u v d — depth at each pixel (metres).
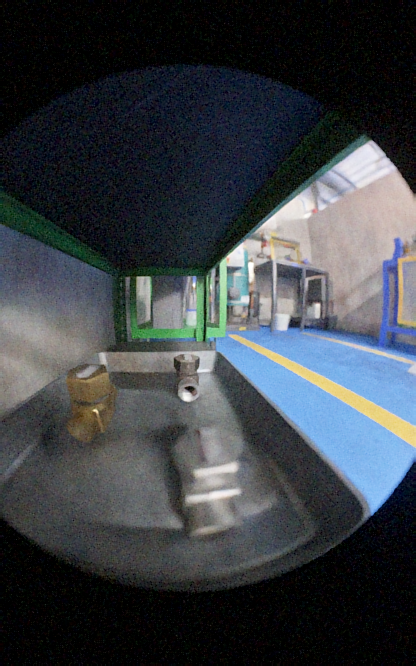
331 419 0.257
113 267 0.557
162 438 0.154
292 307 2.337
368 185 0.681
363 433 0.172
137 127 0.067
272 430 0.128
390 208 0.544
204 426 0.100
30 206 0.127
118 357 0.334
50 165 0.078
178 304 0.725
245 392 0.202
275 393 0.428
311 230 2.066
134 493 0.084
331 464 0.055
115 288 0.604
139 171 0.128
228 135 0.077
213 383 0.292
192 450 0.079
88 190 0.143
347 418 0.238
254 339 1.248
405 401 0.168
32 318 0.203
